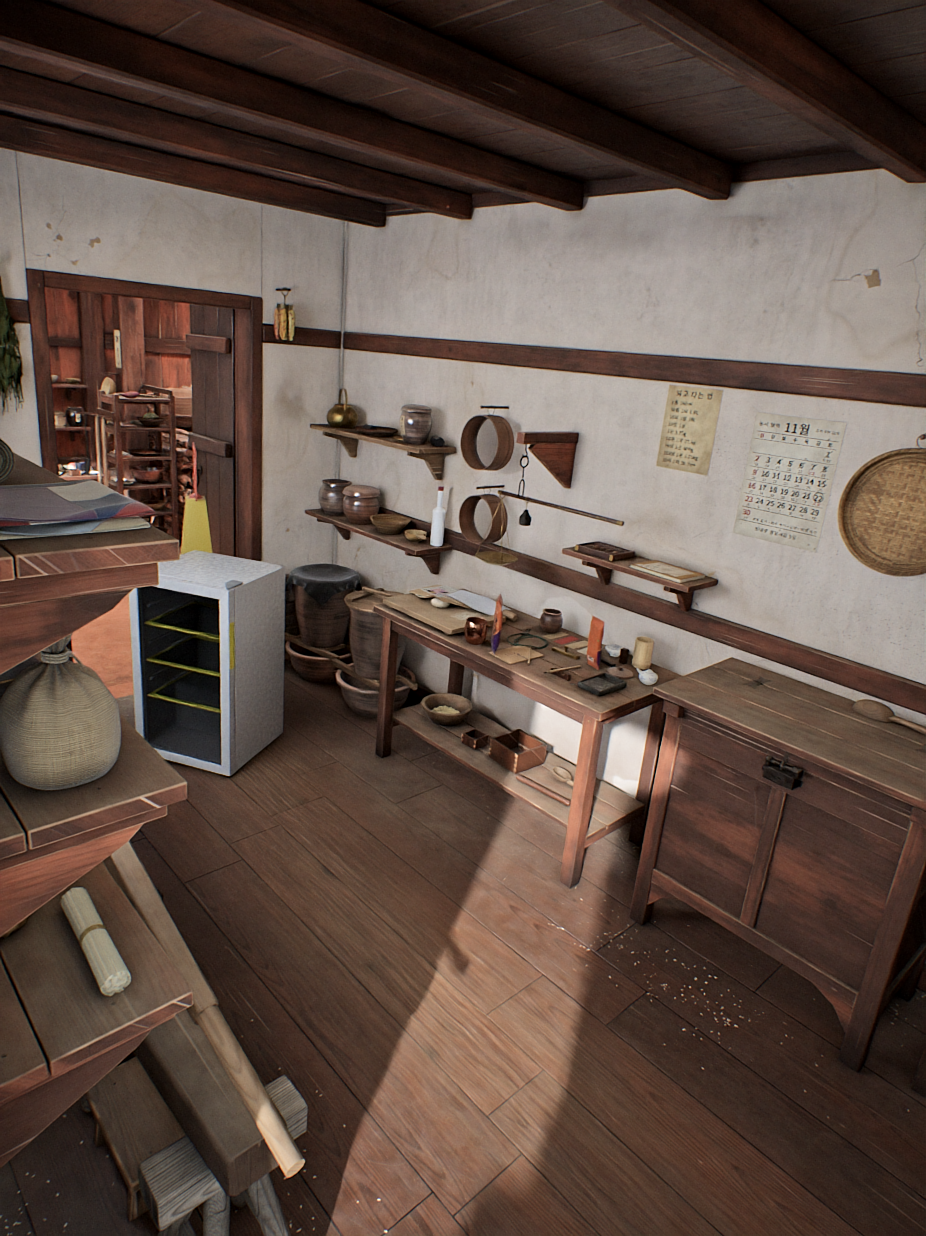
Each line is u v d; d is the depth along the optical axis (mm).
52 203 3203
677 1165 1894
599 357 3058
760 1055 2222
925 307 2230
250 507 4204
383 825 3130
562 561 3376
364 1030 2189
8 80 2216
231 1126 1378
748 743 2286
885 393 2327
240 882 2734
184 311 7588
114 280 3430
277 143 2780
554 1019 2282
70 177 3220
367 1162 1837
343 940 2511
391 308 3958
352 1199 1755
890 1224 1803
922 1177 1917
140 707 3398
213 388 4304
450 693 3725
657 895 2628
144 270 3513
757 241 2552
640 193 2836
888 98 1855
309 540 4530
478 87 1807
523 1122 1966
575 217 3059
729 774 2361
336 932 2542
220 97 2022
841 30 1522
